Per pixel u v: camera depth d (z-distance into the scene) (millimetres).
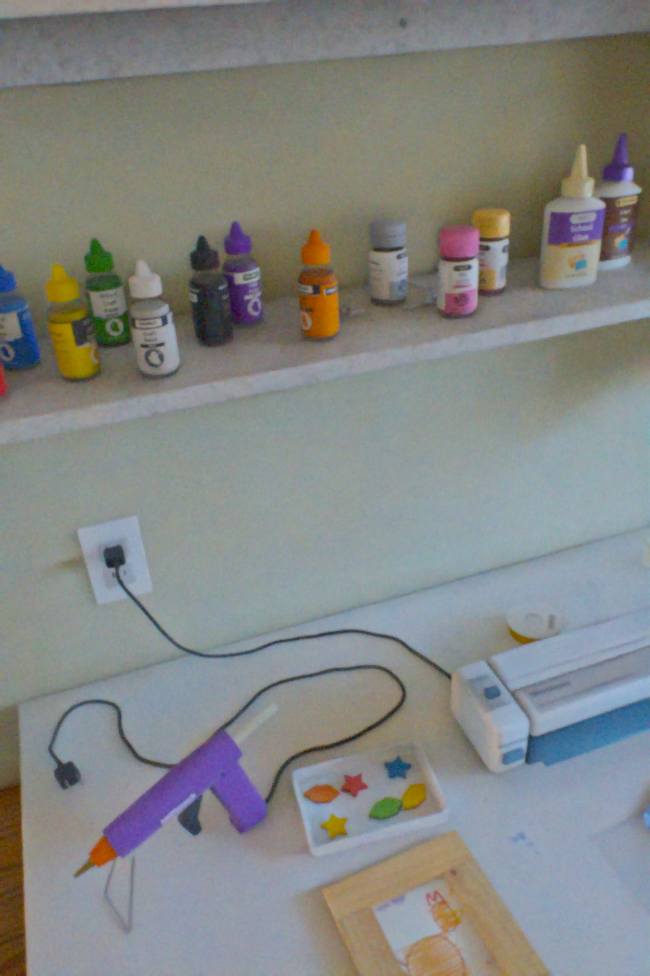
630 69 877
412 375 974
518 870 779
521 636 1036
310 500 1014
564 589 1135
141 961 725
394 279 800
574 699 860
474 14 769
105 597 973
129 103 728
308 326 737
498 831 816
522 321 761
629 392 1109
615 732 866
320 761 903
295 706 975
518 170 890
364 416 980
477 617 1094
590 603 1106
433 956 713
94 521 924
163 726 960
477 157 866
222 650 1067
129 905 738
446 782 870
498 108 847
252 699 983
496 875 776
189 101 744
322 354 719
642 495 1222
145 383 685
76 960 729
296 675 1020
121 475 907
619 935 721
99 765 916
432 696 977
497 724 837
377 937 723
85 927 755
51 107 708
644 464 1190
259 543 1019
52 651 992
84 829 845
